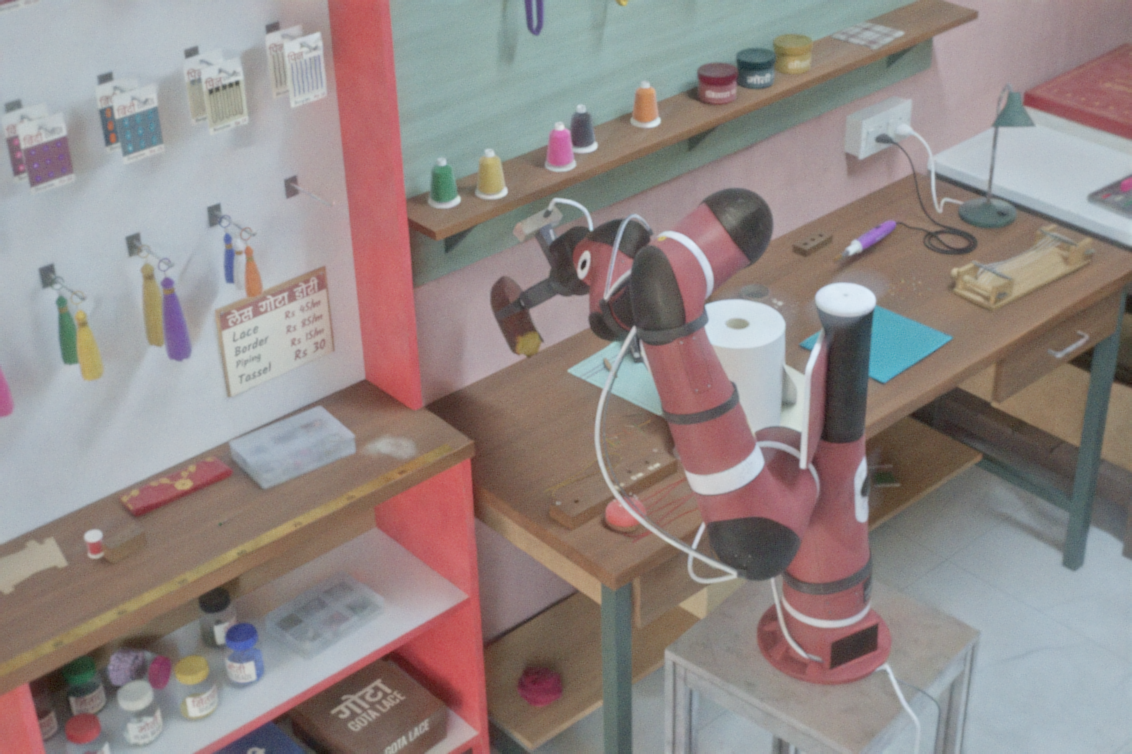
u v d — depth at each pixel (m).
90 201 2.454
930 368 3.145
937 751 2.798
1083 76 4.089
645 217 3.309
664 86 3.181
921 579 3.858
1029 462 4.238
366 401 2.880
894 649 2.646
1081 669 3.586
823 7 3.410
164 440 2.702
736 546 2.327
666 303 2.191
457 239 2.915
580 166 2.945
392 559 3.030
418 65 2.768
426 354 3.047
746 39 3.289
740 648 2.659
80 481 2.623
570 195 3.119
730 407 2.253
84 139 2.411
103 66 2.389
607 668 2.806
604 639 2.781
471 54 2.835
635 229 2.669
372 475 2.692
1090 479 3.737
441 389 3.105
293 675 2.775
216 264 2.644
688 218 2.251
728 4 3.217
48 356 2.502
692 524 2.758
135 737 2.630
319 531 2.609
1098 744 3.397
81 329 2.410
